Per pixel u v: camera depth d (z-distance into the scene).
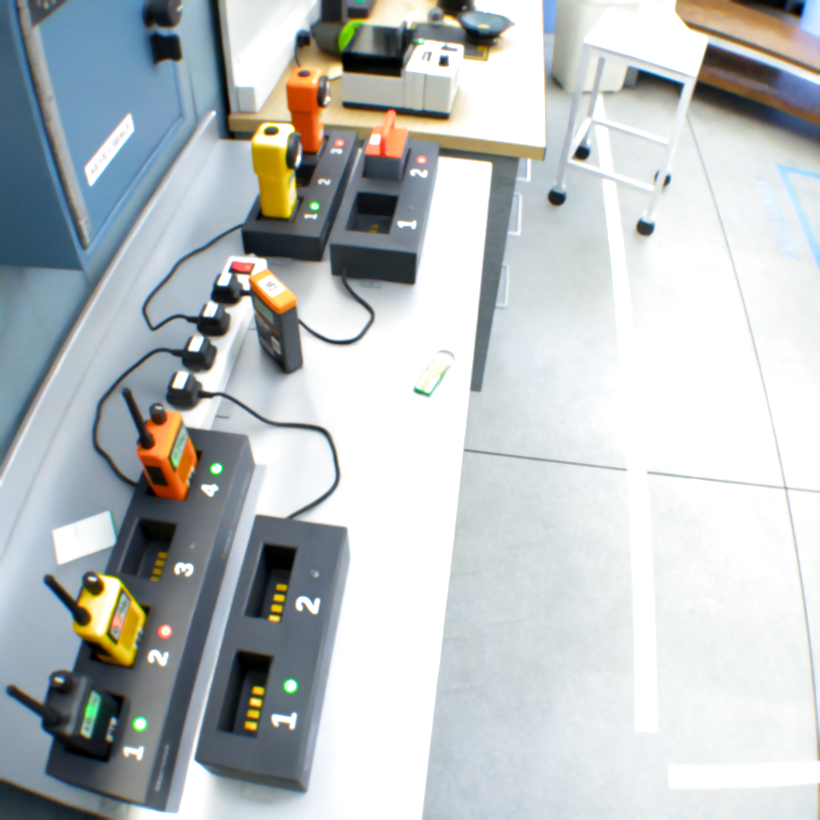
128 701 0.576
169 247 1.039
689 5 3.063
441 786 1.364
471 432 1.927
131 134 0.649
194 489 0.716
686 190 2.739
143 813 0.565
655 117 3.114
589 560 1.709
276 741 0.559
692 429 1.979
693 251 2.488
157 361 0.898
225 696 0.582
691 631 1.602
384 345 0.937
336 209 1.090
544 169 2.743
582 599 1.644
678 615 1.627
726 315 2.288
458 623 1.593
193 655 0.639
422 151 1.124
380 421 0.860
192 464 0.734
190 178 1.133
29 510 0.750
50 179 0.525
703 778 1.381
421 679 0.671
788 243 2.583
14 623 0.665
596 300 2.283
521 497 1.810
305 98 1.043
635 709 1.481
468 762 1.398
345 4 1.506
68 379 0.835
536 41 1.585
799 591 1.673
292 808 0.585
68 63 0.504
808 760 1.396
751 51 3.866
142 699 0.578
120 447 0.813
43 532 0.735
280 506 0.780
